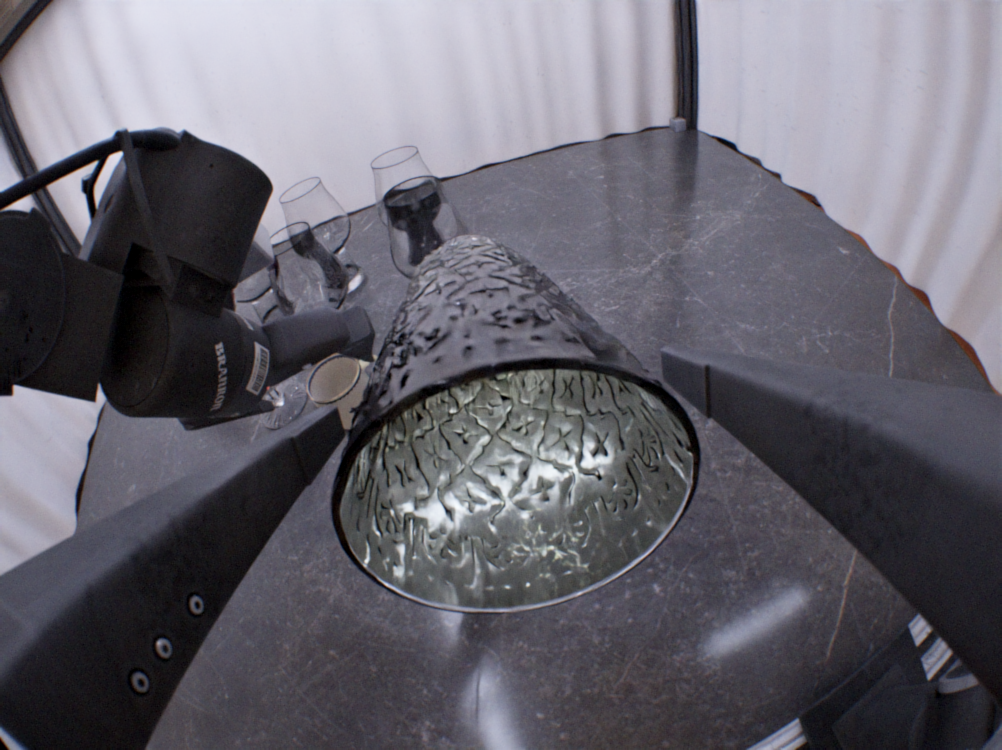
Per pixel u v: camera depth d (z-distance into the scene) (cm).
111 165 49.9
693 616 28.3
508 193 72.5
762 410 5.8
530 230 63.8
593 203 66.1
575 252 58.5
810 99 49.0
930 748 6.9
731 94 68.5
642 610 29.6
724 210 60.3
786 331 43.8
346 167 73.1
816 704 18.6
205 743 22.7
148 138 9.1
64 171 6.9
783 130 59.7
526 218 66.2
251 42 48.3
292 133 64.3
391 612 32.6
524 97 73.0
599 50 68.0
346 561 36.1
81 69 32.5
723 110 73.2
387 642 30.8
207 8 39.3
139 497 44.1
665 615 28.9
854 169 46.6
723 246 54.8
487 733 24.8
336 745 24.3
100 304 9.2
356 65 60.0
